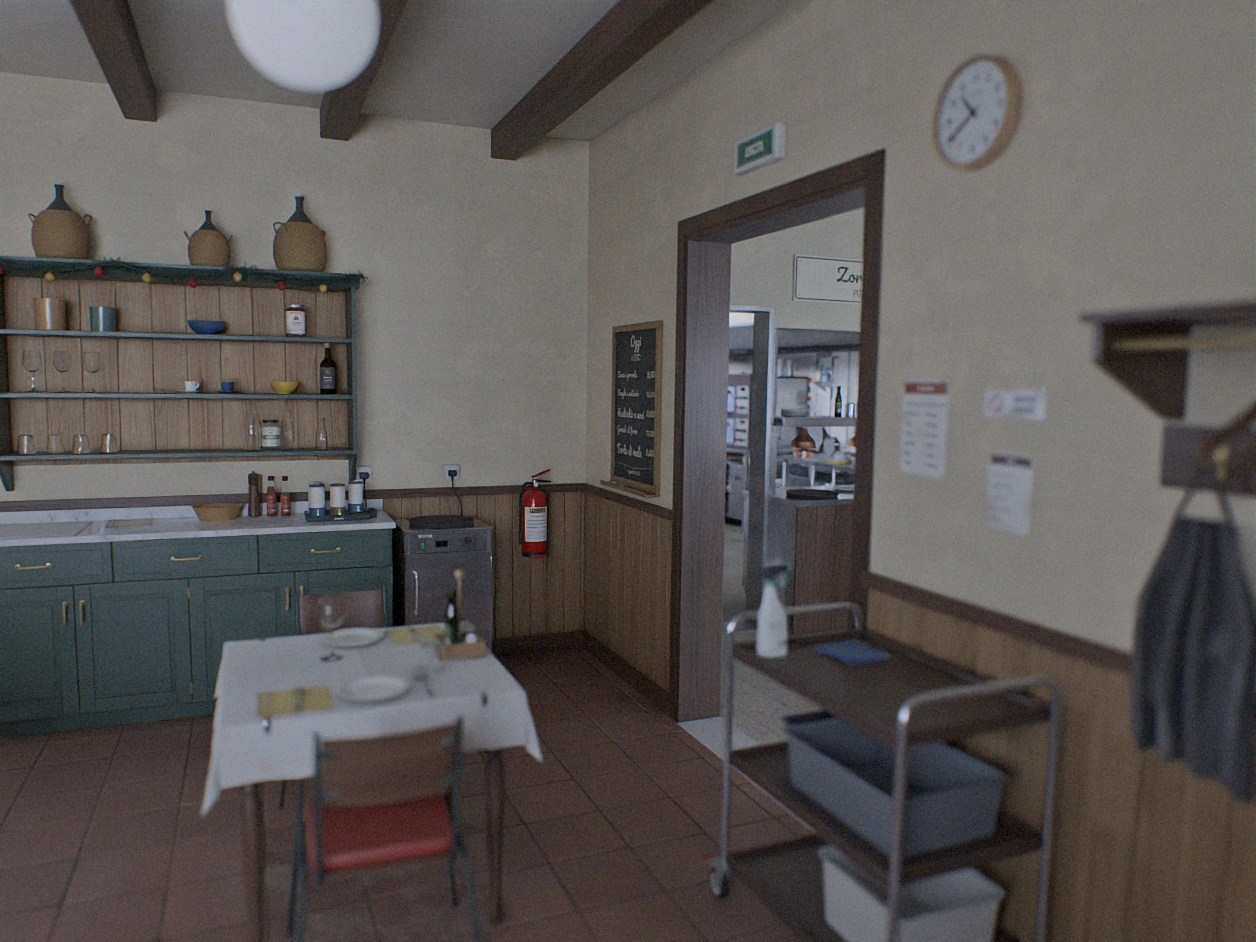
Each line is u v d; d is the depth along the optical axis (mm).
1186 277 1954
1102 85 2133
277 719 2353
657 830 3321
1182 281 1963
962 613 2580
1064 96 2234
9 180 4227
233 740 2304
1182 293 1964
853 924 2374
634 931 2702
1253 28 1803
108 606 4123
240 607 4348
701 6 2999
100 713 4194
